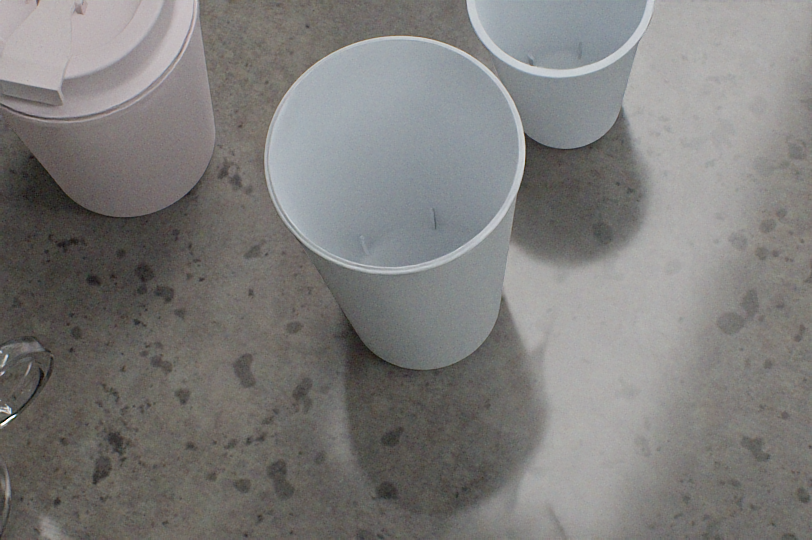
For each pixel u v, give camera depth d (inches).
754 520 35.61
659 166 37.92
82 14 34.17
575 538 35.73
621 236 37.52
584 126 37.11
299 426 36.76
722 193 37.65
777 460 35.94
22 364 37.52
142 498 36.52
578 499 35.96
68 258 38.15
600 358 36.78
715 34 38.72
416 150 35.61
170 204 38.30
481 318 35.61
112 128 34.67
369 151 35.39
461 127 34.58
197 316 37.59
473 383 36.79
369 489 36.28
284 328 37.39
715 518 35.67
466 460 36.33
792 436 36.06
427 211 37.21
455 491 36.16
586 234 37.58
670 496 35.86
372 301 33.42
